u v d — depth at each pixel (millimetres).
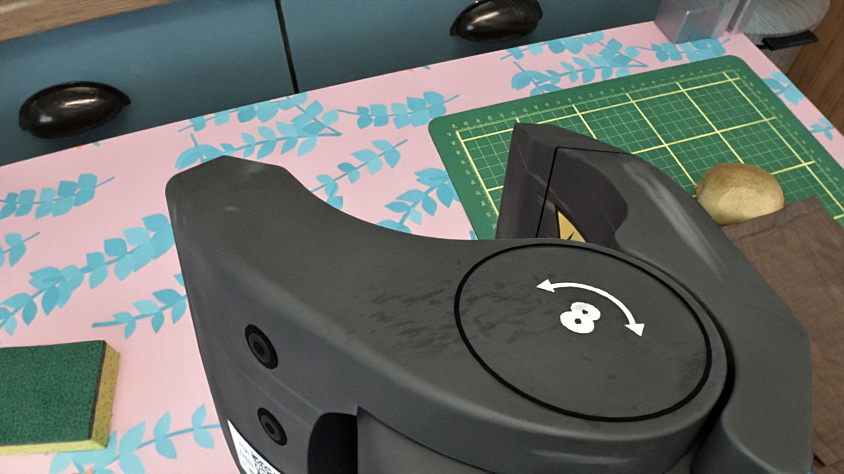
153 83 515
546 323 82
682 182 411
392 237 97
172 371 331
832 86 964
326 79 577
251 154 426
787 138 438
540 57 491
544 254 96
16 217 393
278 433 102
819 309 339
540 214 152
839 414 301
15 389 299
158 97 529
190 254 104
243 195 113
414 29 560
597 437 66
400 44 570
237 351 101
